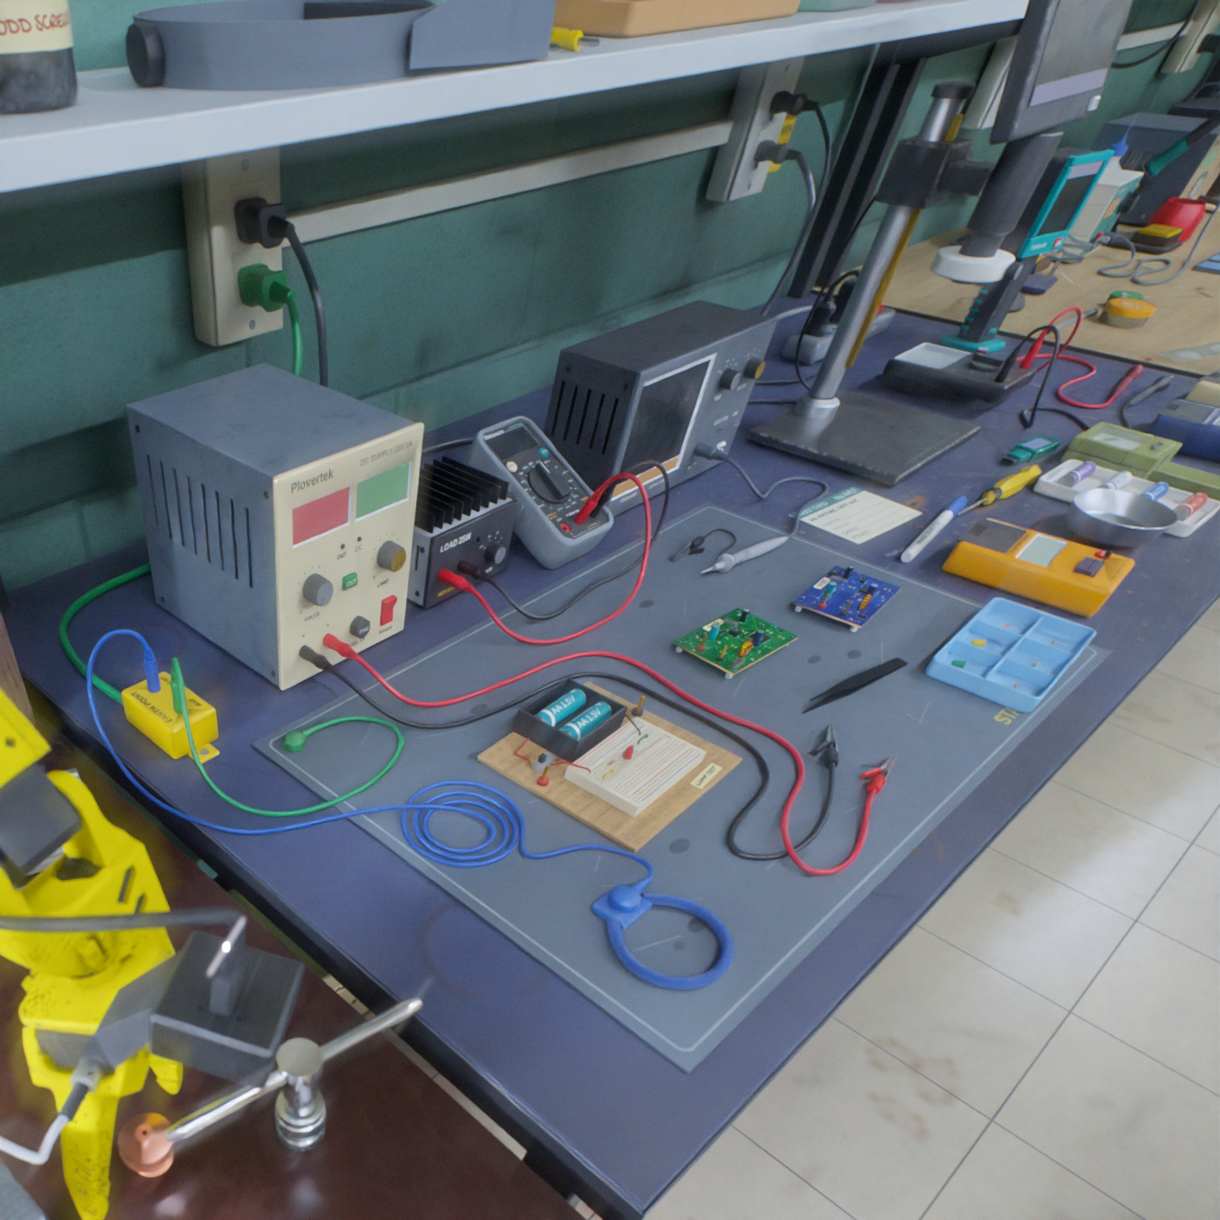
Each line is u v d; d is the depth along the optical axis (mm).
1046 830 1587
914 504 800
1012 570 682
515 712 600
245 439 537
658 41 607
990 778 552
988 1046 1291
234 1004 266
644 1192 378
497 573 729
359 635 619
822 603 666
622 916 469
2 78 417
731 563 708
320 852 517
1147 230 1326
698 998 442
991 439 892
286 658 596
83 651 661
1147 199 1412
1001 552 687
